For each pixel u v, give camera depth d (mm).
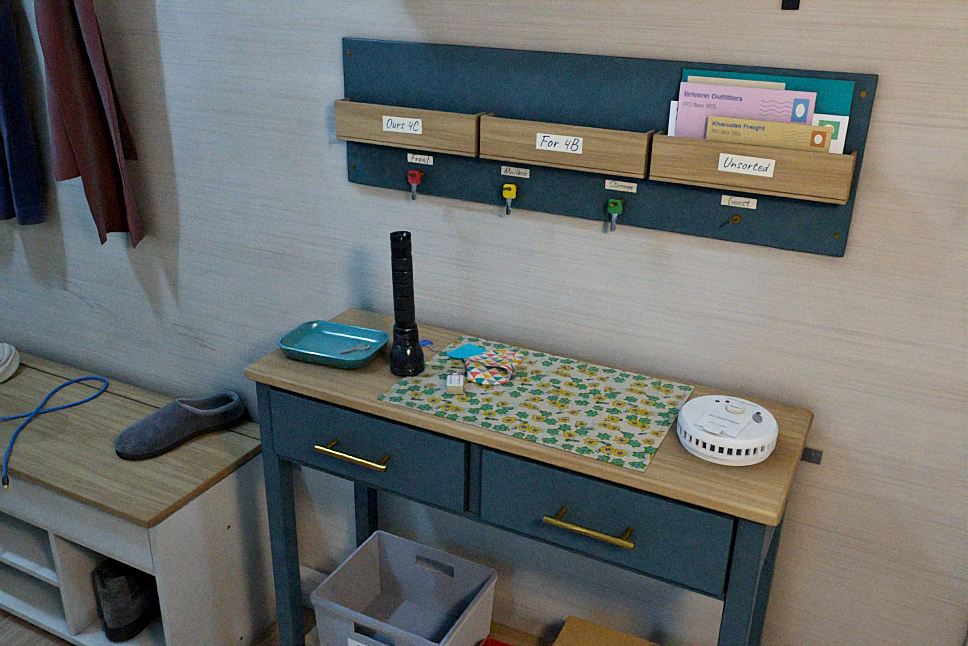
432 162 1479
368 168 1544
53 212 1996
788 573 1452
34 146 1914
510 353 1468
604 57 1285
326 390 1347
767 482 1130
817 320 1286
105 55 1694
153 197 1832
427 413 1280
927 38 1102
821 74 1161
